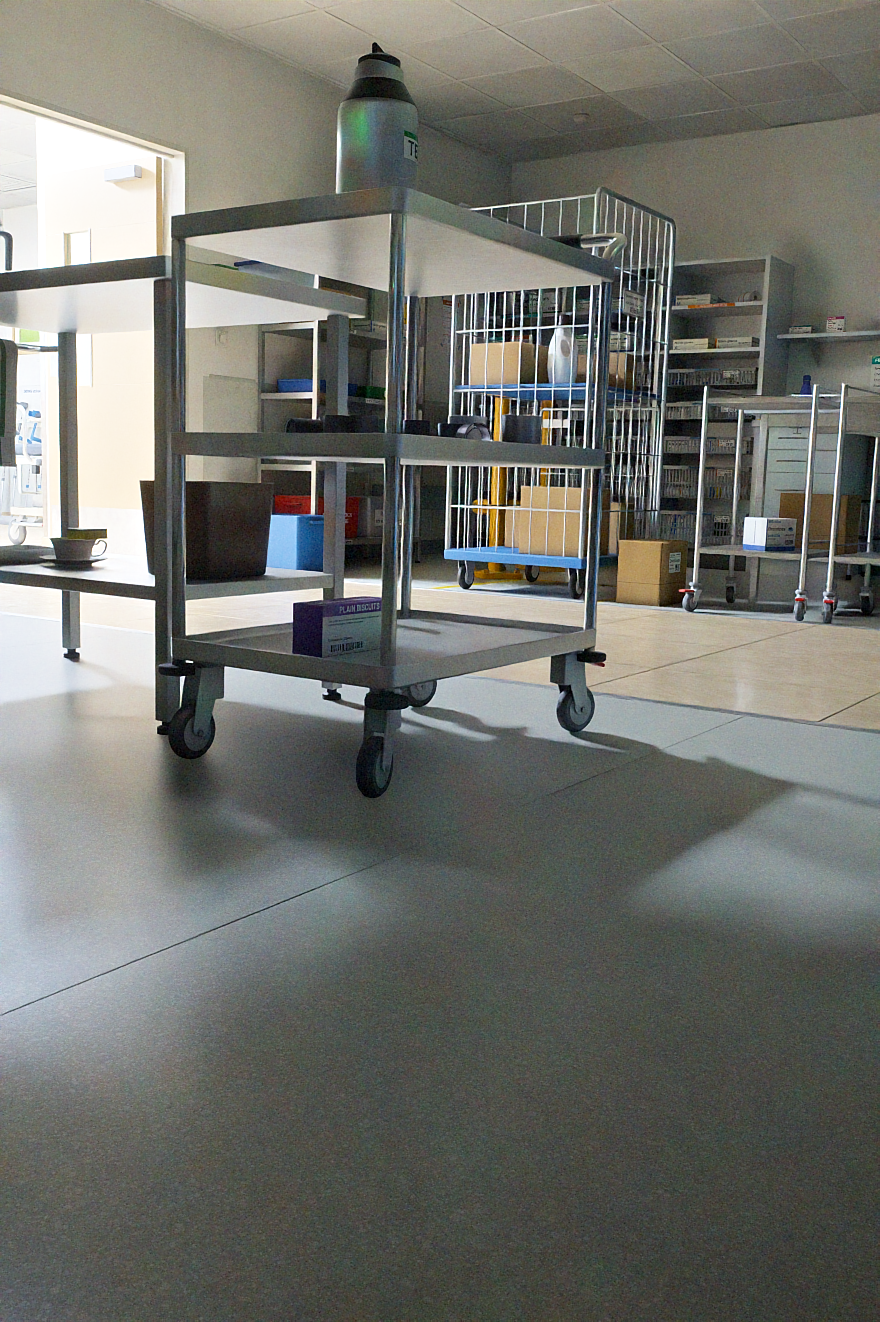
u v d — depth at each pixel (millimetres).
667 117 7376
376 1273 796
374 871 1604
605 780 2131
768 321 7244
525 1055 1104
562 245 2209
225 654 2101
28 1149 929
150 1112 987
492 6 5724
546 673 3295
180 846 1687
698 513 4966
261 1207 864
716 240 7788
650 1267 810
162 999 1198
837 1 5546
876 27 5844
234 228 1991
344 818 1848
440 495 8212
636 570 5218
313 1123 978
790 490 7066
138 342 6327
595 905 1500
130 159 6472
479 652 2122
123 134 5769
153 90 5875
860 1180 920
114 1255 806
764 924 1452
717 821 1891
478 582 6121
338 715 2637
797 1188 907
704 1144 963
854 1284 799
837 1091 1054
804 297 7516
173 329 2098
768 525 4876
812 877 1633
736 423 7816
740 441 5284
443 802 1955
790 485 7103
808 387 7060
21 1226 834
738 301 7508
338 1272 796
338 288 7155
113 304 2622
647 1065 1091
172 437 2120
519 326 8584
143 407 6356
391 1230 842
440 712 2704
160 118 5929
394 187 1811
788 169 7490
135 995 1205
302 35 6175
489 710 2744
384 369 7599
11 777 2033
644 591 5209
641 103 7119
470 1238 836
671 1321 759
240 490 2575
